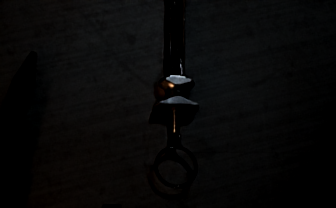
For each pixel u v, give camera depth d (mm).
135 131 523
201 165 523
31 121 513
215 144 529
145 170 516
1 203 495
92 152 514
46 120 515
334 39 566
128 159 516
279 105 544
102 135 518
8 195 497
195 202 515
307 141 540
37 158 507
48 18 535
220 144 529
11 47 525
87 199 505
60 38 533
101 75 530
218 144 529
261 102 543
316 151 539
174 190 515
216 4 559
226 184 522
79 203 503
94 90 526
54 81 523
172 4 550
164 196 513
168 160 521
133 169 515
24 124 512
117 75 532
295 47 559
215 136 530
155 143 522
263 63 551
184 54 532
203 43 548
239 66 548
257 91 545
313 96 550
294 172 532
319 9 571
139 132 523
